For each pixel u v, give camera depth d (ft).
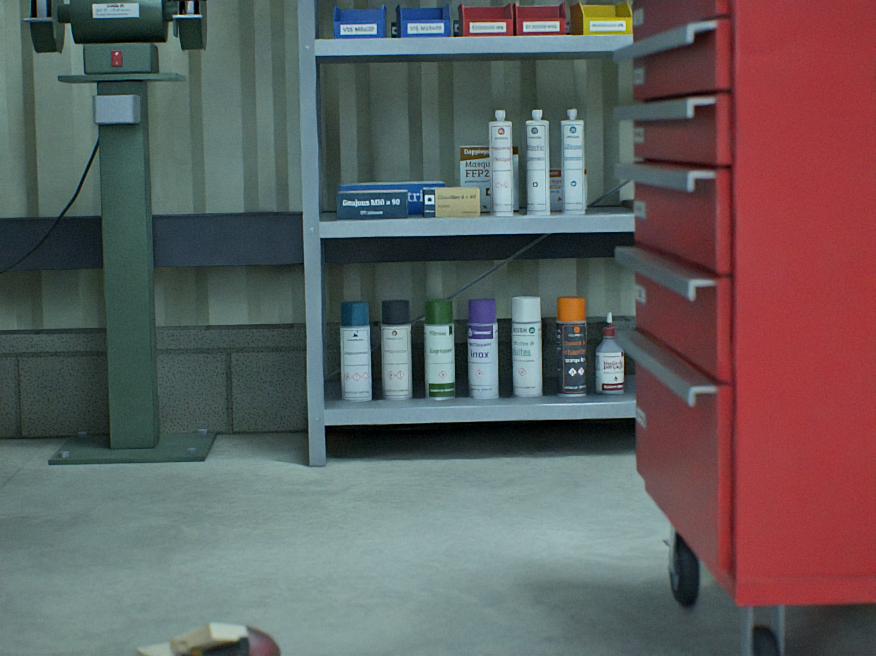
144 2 12.945
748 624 7.049
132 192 13.136
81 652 8.215
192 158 14.438
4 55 14.293
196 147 14.384
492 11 13.106
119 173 13.118
